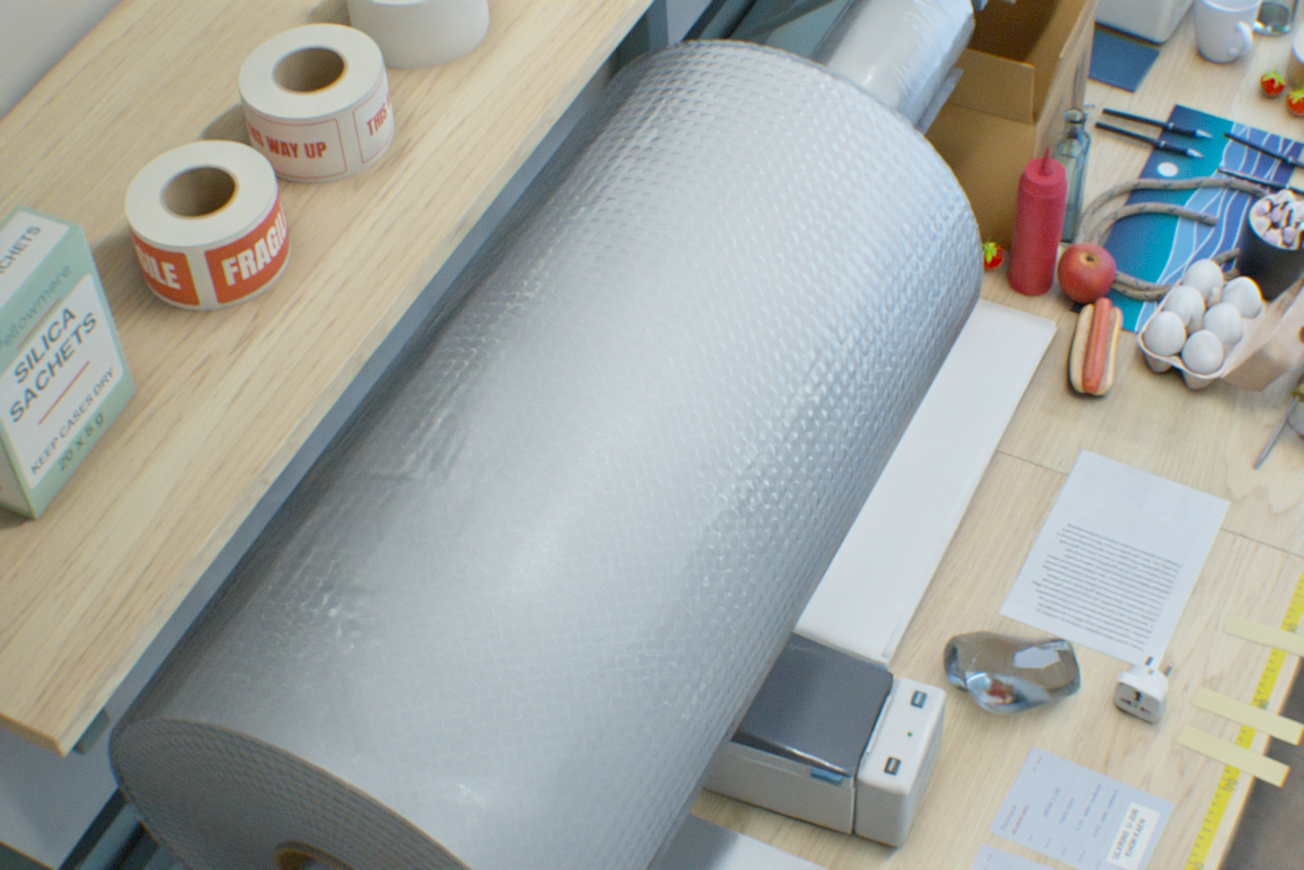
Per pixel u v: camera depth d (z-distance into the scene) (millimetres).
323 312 1157
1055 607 2154
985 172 2399
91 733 1036
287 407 1115
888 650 2115
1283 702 2071
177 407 1118
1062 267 2382
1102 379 2312
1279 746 3023
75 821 1647
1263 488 2241
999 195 2416
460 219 1201
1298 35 2631
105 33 1322
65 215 1216
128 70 1297
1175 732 2054
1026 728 2065
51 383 1048
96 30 1324
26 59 1289
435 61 1283
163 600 1040
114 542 1062
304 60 1230
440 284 1932
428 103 1263
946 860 1976
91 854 1684
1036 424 2309
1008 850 1980
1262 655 2106
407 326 1900
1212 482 2249
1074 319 2405
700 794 2033
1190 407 2316
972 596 2168
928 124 2381
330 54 1225
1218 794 2007
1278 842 2923
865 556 2189
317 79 1243
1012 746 2053
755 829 2006
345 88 1200
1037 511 2234
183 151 1172
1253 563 2179
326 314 1156
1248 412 2309
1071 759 2040
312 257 1185
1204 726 2057
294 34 1233
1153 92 2647
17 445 1036
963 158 2397
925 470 2258
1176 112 2617
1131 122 2612
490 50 1292
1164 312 2303
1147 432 2296
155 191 1152
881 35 1713
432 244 1187
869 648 2117
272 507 1782
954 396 2322
